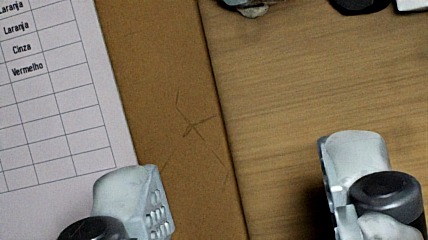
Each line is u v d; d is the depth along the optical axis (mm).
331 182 174
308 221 342
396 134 327
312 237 342
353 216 162
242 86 345
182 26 346
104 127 361
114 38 357
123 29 355
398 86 325
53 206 373
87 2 358
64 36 363
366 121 330
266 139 344
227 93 347
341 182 172
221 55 347
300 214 343
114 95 358
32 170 374
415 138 325
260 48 341
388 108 327
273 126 343
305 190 341
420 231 166
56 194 372
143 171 191
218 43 346
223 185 348
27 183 376
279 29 338
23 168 376
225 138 346
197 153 350
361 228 158
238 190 348
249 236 351
